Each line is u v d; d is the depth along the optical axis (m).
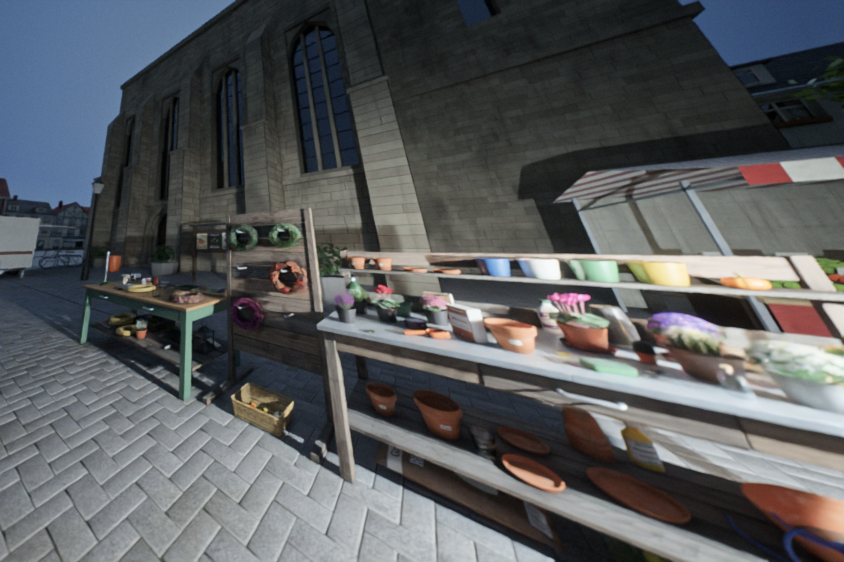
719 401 0.691
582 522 0.816
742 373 0.756
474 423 1.249
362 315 1.529
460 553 0.889
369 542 0.923
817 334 2.059
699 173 3.389
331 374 1.291
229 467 1.236
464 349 1.036
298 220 1.914
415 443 1.127
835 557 0.665
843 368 0.661
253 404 1.654
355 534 0.948
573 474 0.972
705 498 0.879
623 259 1.183
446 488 1.066
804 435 0.634
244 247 2.089
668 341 0.869
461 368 1.020
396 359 1.151
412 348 1.101
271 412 1.626
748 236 3.498
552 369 0.870
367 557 0.879
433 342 1.110
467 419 1.277
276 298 1.883
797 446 0.636
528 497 0.888
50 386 1.949
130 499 1.083
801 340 0.919
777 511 0.795
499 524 0.979
